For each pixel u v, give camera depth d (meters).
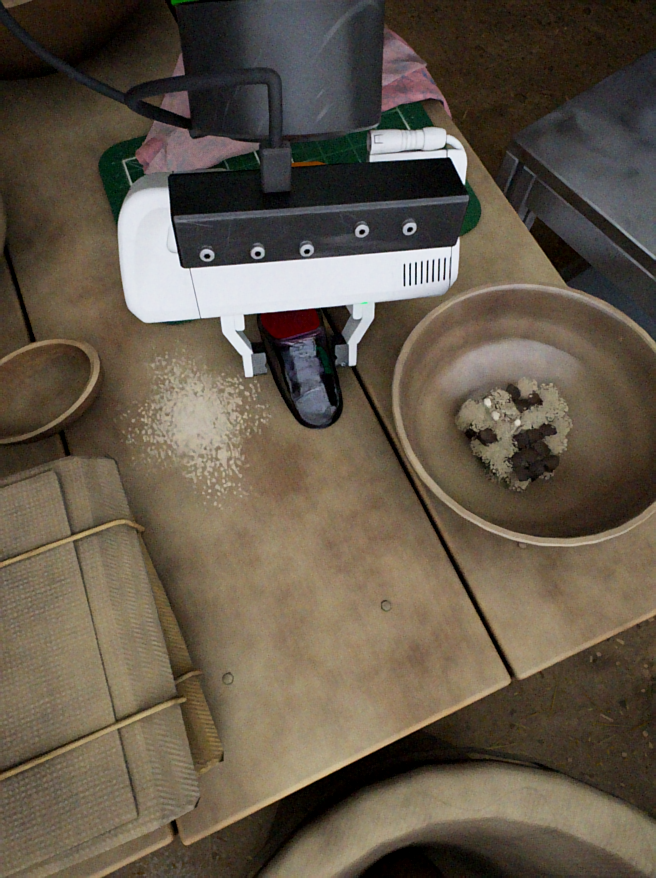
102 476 0.314
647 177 0.528
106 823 0.247
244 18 0.249
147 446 0.385
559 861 0.405
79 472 0.306
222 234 0.237
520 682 0.889
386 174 0.249
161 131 0.480
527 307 0.364
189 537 0.363
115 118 0.491
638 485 0.327
